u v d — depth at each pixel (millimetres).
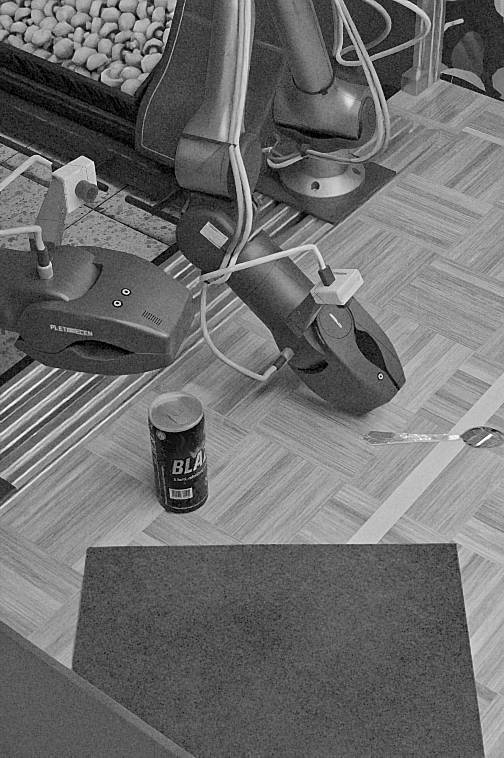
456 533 1295
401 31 2446
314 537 1296
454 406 1422
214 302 1514
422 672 1178
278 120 1601
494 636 1206
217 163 1271
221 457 1377
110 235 2900
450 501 1325
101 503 1335
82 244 2880
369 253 1617
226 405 1432
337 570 1263
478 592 1242
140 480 1356
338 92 1551
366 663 1186
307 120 1578
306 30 1410
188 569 1269
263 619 1224
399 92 1881
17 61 3000
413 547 1281
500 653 1192
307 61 1462
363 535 1296
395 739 1130
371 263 1602
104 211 2965
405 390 1441
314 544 1287
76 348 1034
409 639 1204
